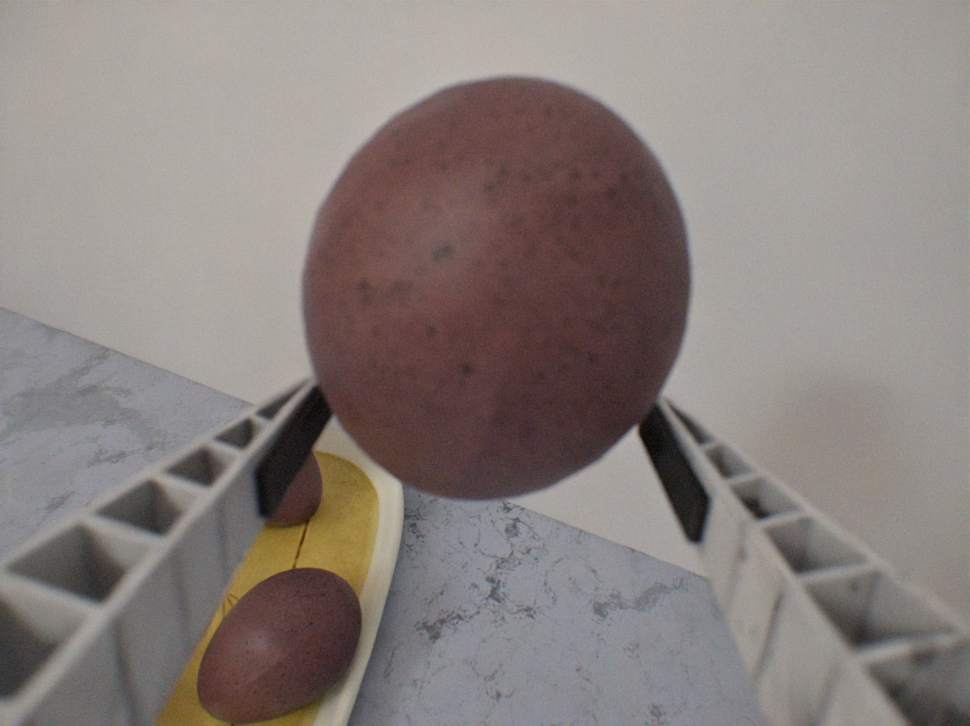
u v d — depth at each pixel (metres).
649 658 0.335
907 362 0.264
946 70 0.208
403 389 0.073
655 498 0.362
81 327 0.508
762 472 0.081
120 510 0.067
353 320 0.074
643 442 0.105
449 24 0.263
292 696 0.263
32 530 0.366
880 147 0.227
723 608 0.073
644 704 0.316
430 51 0.273
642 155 0.074
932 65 0.208
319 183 0.335
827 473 0.308
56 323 0.520
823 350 0.275
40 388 0.464
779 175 0.245
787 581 0.059
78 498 0.387
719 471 0.090
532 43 0.254
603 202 0.068
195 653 0.305
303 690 0.264
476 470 0.081
